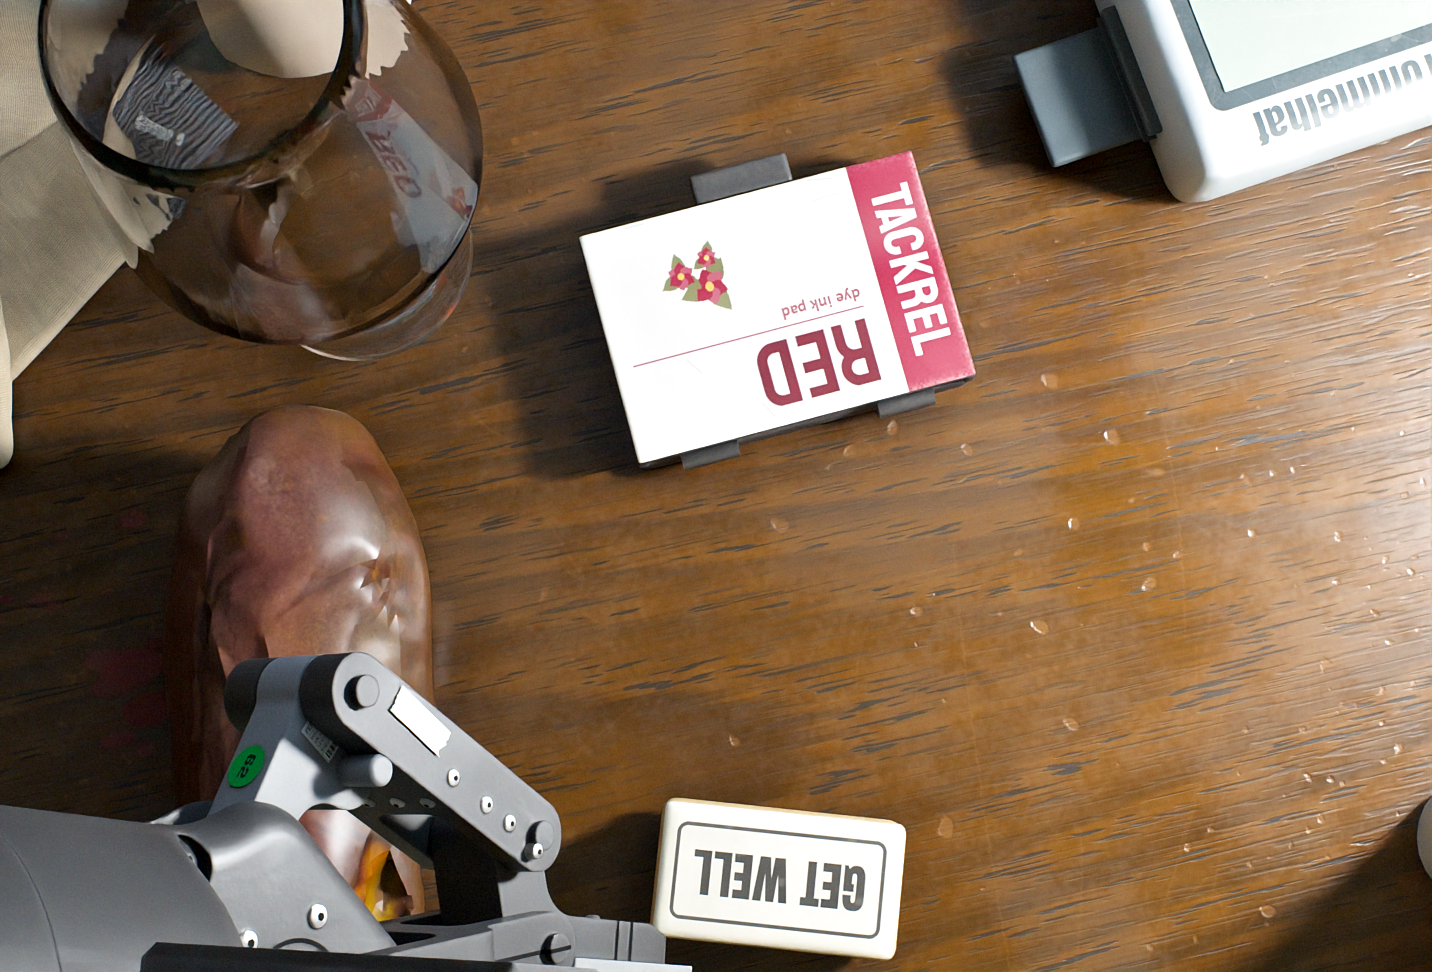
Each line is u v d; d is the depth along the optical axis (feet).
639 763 1.771
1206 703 1.779
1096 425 1.813
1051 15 1.866
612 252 1.776
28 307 1.814
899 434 1.812
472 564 1.795
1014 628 1.788
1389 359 1.822
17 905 0.747
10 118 1.833
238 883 0.909
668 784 1.768
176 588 1.658
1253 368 1.821
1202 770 1.771
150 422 1.812
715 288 1.772
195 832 0.904
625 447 1.809
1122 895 1.756
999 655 1.784
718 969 1.746
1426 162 1.848
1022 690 1.780
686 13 1.866
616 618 1.788
